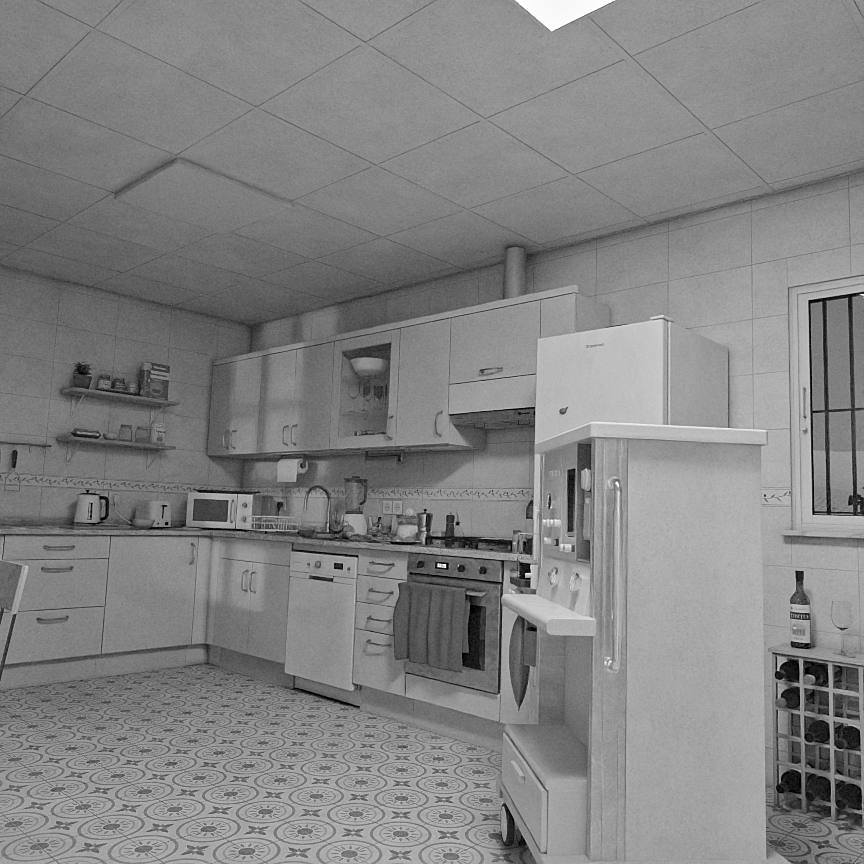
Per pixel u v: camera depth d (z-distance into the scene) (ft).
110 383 17.095
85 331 17.054
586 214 12.100
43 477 16.251
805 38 7.561
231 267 15.419
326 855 7.718
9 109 9.497
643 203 11.603
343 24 7.607
